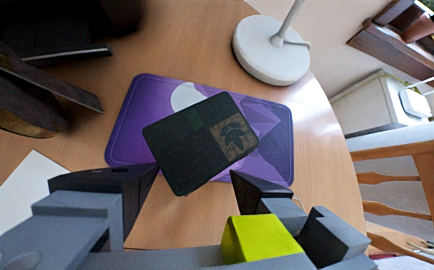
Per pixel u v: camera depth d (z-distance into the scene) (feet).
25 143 0.379
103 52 0.419
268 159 0.550
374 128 1.942
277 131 0.595
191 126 0.305
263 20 0.681
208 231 0.442
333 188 0.599
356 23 1.415
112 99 0.478
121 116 0.463
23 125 0.242
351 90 2.342
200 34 0.653
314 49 1.833
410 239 3.593
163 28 0.613
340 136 0.692
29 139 0.384
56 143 0.401
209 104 0.330
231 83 0.616
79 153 0.411
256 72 0.608
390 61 1.738
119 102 0.482
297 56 0.664
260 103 0.613
